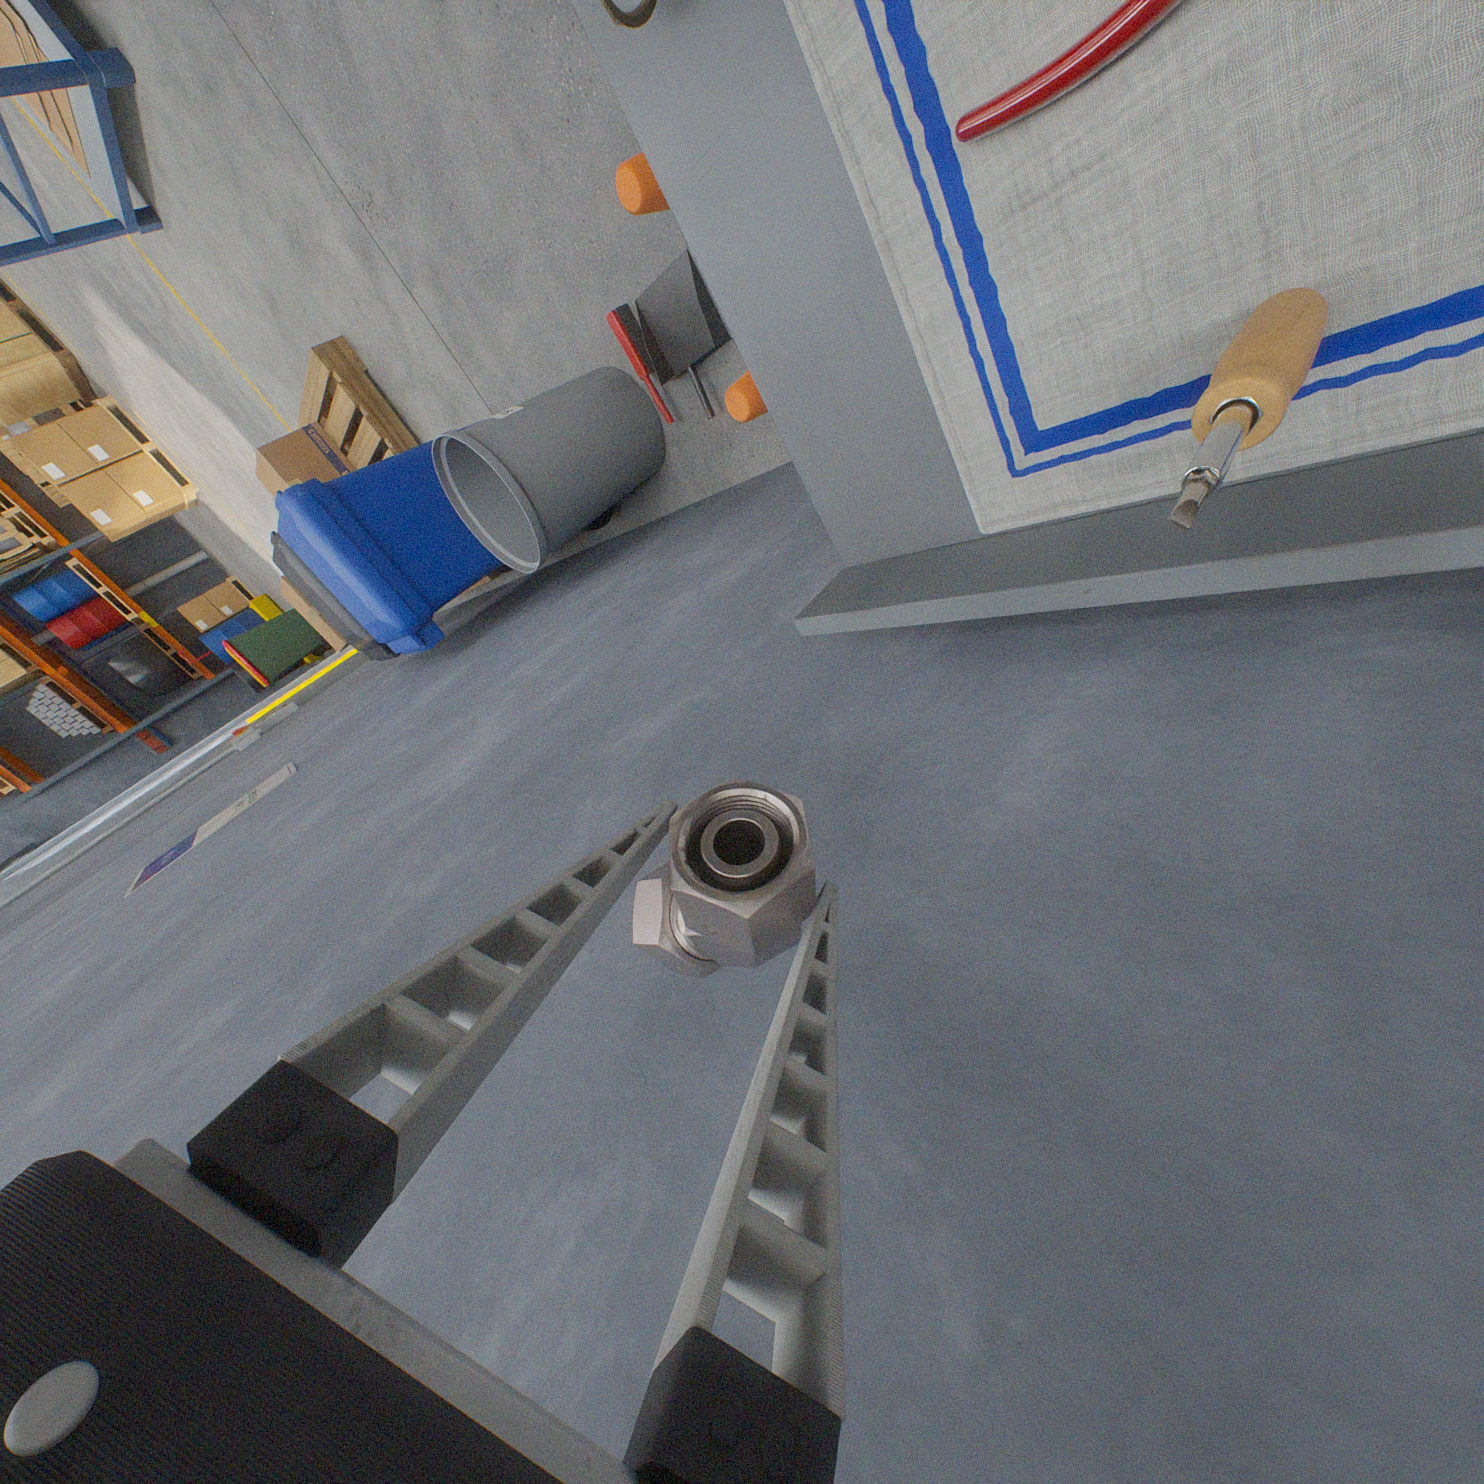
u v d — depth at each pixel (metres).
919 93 0.294
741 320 0.434
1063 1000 0.224
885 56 0.293
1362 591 0.303
